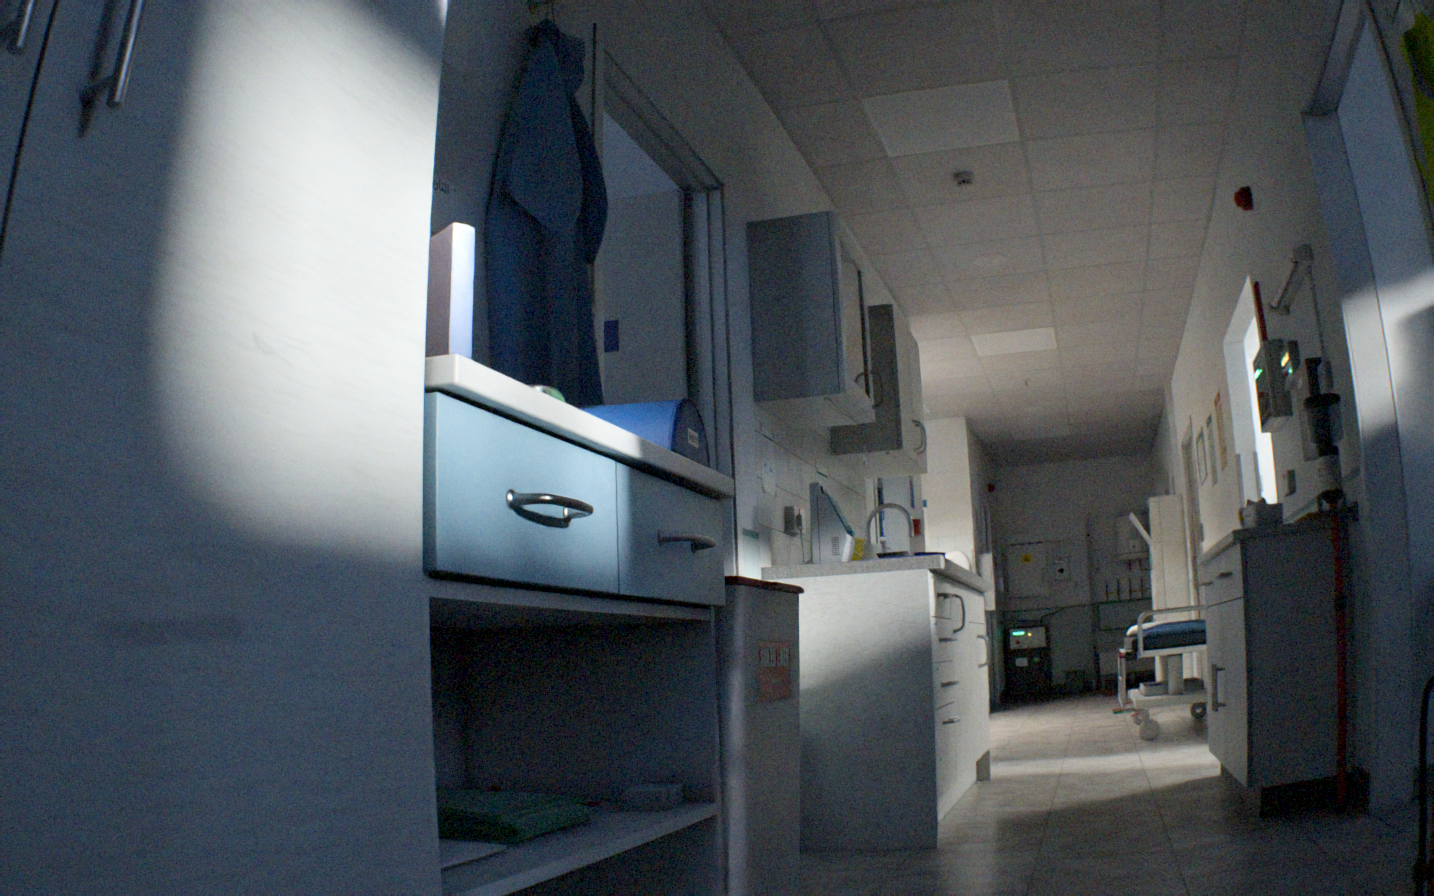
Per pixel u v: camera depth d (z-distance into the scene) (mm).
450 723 1801
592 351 2162
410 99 1027
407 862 897
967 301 6906
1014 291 6727
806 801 3438
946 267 6280
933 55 3957
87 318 626
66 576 589
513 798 1422
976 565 10156
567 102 2240
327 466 869
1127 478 12760
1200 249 5983
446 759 1774
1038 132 4586
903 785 3356
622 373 3522
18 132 562
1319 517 3132
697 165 3427
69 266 610
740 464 3521
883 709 3419
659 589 1502
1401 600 2697
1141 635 5705
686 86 3365
